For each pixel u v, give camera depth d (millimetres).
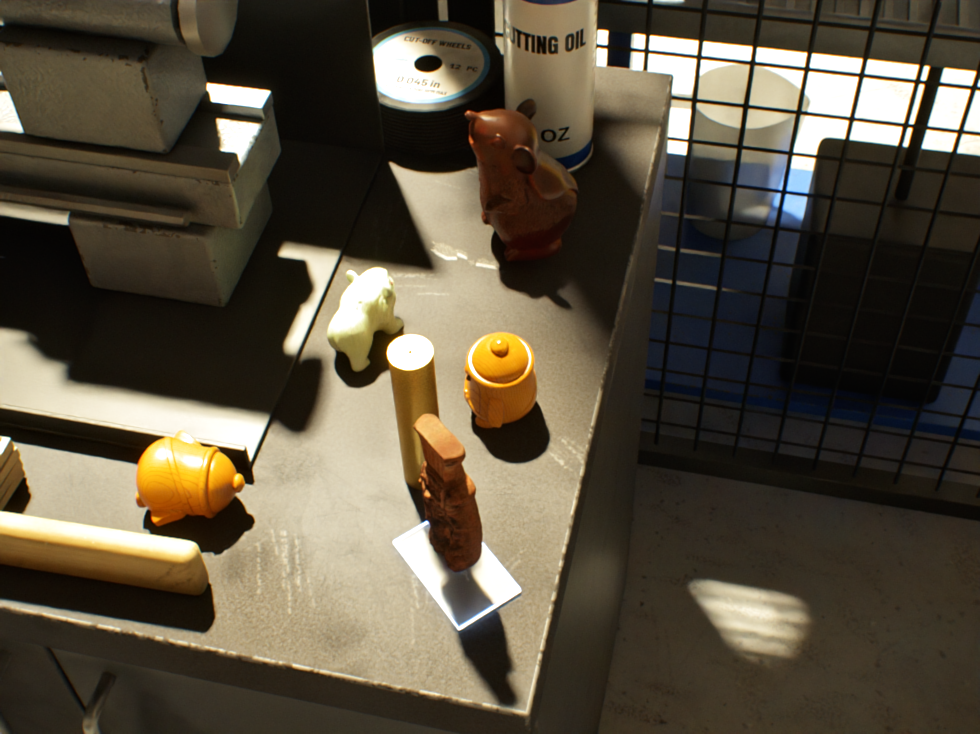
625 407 1070
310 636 714
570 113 914
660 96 1011
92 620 725
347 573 739
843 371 1628
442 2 1241
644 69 1240
